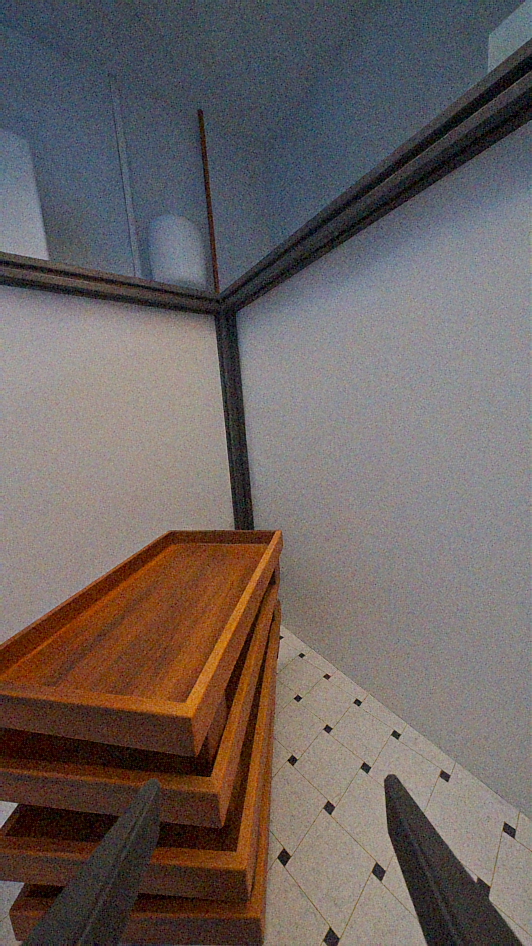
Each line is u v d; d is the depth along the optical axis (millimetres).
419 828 91
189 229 1164
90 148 1157
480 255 264
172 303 511
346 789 336
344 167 1178
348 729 400
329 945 238
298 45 1115
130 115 1218
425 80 913
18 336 424
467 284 275
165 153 1299
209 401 593
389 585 392
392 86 992
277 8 1011
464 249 273
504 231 249
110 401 495
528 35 790
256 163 1528
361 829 303
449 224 279
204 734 189
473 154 253
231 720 234
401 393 340
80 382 470
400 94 976
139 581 382
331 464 440
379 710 423
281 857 288
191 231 1170
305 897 262
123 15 1000
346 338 387
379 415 366
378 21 997
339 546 452
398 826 98
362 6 1021
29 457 442
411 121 961
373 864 279
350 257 365
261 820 268
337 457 429
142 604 331
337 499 441
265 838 258
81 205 1158
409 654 383
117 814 203
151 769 225
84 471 483
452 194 274
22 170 838
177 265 1157
